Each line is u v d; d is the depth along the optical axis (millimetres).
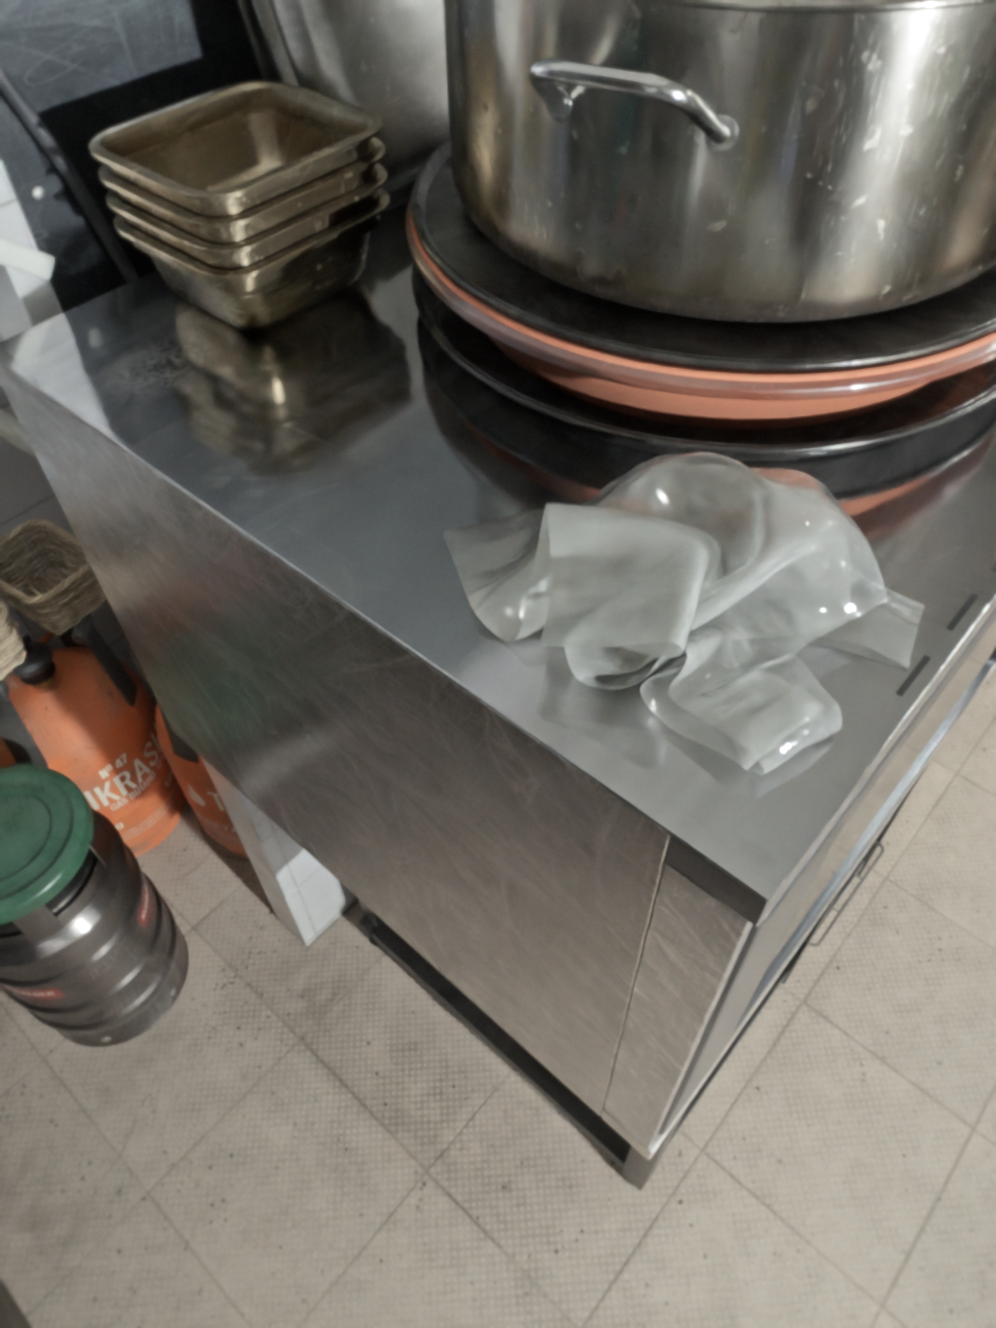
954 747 2071
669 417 611
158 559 724
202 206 619
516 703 478
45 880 1318
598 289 564
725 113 464
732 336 562
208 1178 1550
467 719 508
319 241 675
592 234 539
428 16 782
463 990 880
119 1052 1686
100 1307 1438
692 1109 1524
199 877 1908
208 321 729
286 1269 1465
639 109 478
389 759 634
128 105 758
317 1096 1629
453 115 603
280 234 647
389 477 599
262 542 562
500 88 528
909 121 463
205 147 725
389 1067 1658
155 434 635
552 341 567
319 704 666
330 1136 1587
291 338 710
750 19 432
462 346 690
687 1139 1572
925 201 499
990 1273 1440
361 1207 1518
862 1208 1500
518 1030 829
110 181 663
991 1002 1707
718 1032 614
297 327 720
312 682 648
